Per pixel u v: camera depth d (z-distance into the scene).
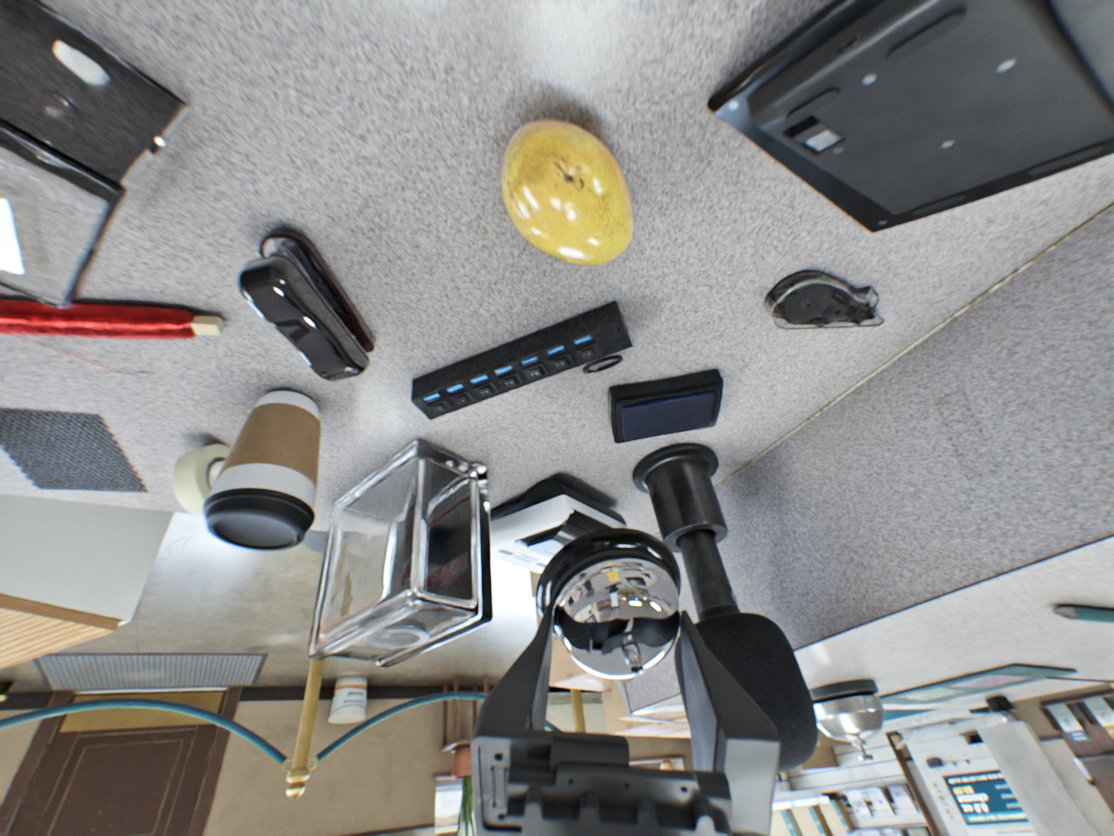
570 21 0.235
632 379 0.428
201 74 0.235
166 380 0.371
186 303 0.324
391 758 4.344
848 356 0.437
